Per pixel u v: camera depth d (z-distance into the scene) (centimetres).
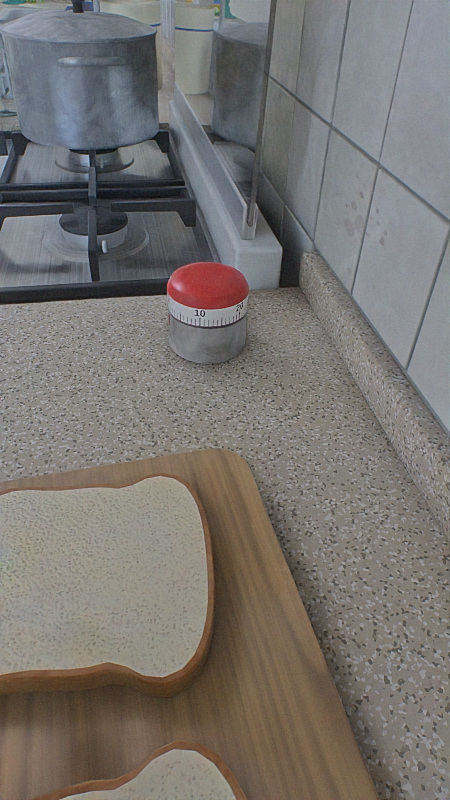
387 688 24.3
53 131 72.0
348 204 41.8
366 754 22.3
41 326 45.6
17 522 26.7
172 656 22.0
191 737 21.0
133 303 48.9
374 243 38.2
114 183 73.4
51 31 65.6
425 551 29.9
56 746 20.6
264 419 37.7
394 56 33.3
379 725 23.2
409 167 32.7
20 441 35.2
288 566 28.9
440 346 31.2
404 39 32.2
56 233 62.1
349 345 41.4
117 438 35.8
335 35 41.3
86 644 22.2
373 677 24.7
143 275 55.9
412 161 32.3
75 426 36.5
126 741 20.8
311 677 22.8
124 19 71.0
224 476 31.2
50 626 22.8
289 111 53.4
